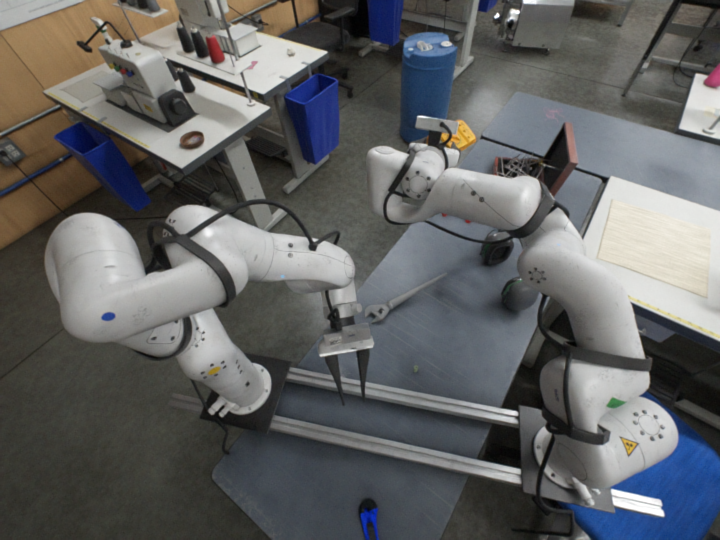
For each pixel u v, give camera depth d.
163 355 0.570
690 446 1.046
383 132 2.821
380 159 0.683
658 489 0.991
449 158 0.806
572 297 0.515
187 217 0.453
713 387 1.579
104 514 1.400
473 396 0.897
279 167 2.621
